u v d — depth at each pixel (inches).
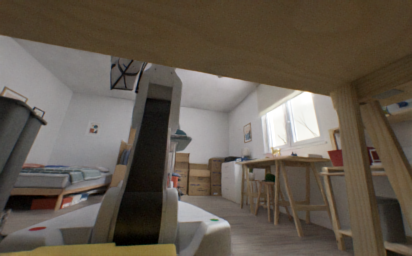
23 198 101.67
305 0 9.27
